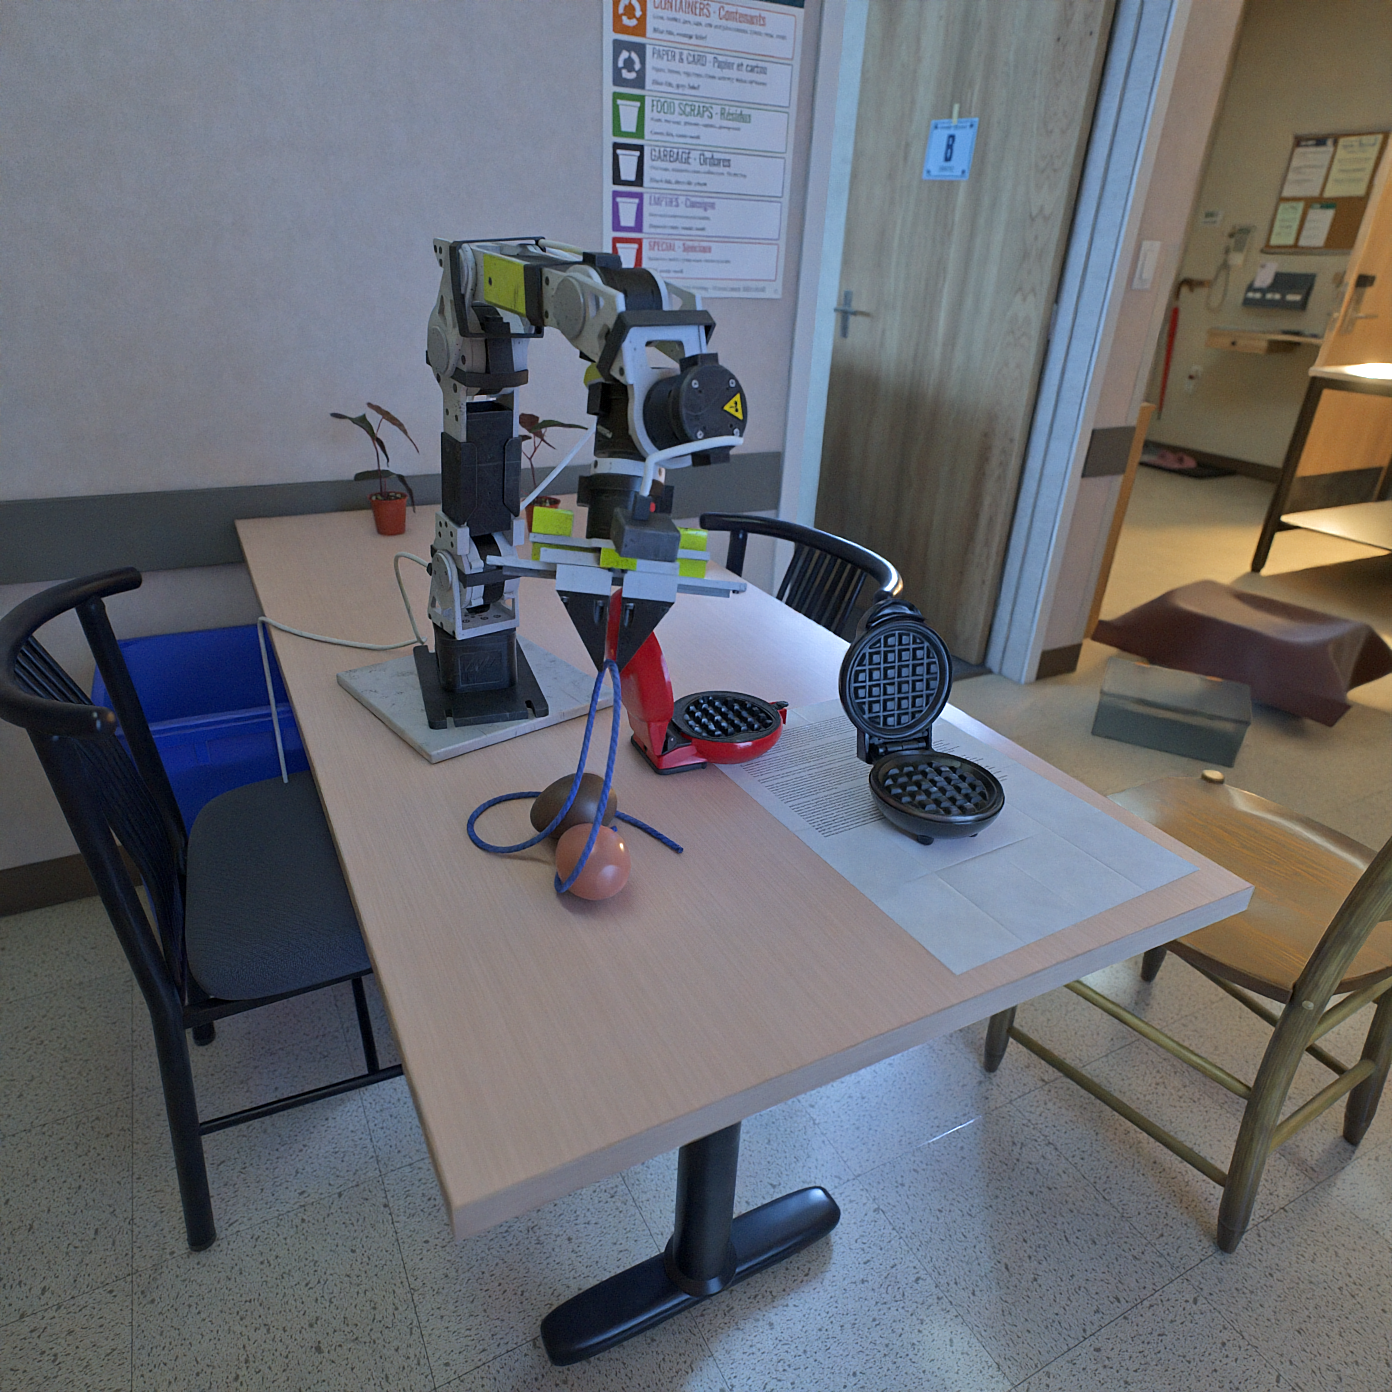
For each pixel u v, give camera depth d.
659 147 1.796
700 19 1.740
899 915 0.767
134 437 1.590
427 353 0.915
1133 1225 1.325
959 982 0.701
